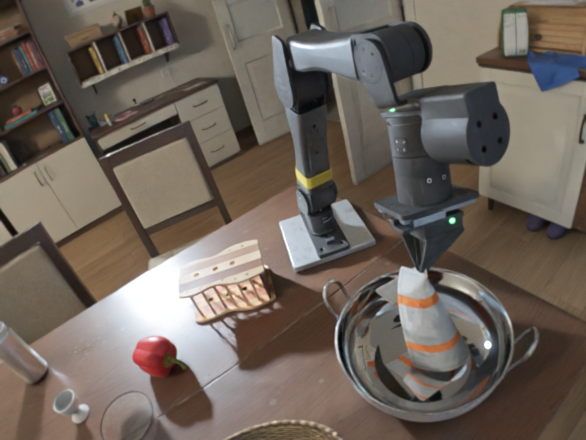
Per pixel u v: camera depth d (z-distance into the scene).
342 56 0.382
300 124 0.596
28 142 2.672
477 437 0.411
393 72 0.325
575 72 1.069
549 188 1.421
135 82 3.034
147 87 3.111
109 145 2.649
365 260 0.751
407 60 0.324
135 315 0.796
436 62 2.100
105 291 2.181
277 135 3.464
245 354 0.635
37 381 0.680
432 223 0.365
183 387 0.605
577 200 1.322
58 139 2.811
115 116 2.803
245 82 3.092
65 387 0.658
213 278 0.701
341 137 3.111
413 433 0.444
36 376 0.675
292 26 3.064
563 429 0.906
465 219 1.850
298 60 0.485
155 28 2.942
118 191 1.361
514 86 1.338
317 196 0.740
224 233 0.978
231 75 3.519
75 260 2.615
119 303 0.846
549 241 1.547
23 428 0.585
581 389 0.980
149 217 1.430
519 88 1.322
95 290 2.218
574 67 1.072
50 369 0.710
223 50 3.374
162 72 3.114
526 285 1.401
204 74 3.363
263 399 0.551
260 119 3.310
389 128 0.371
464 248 1.686
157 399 0.594
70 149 2.630
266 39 3.010
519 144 1.452
